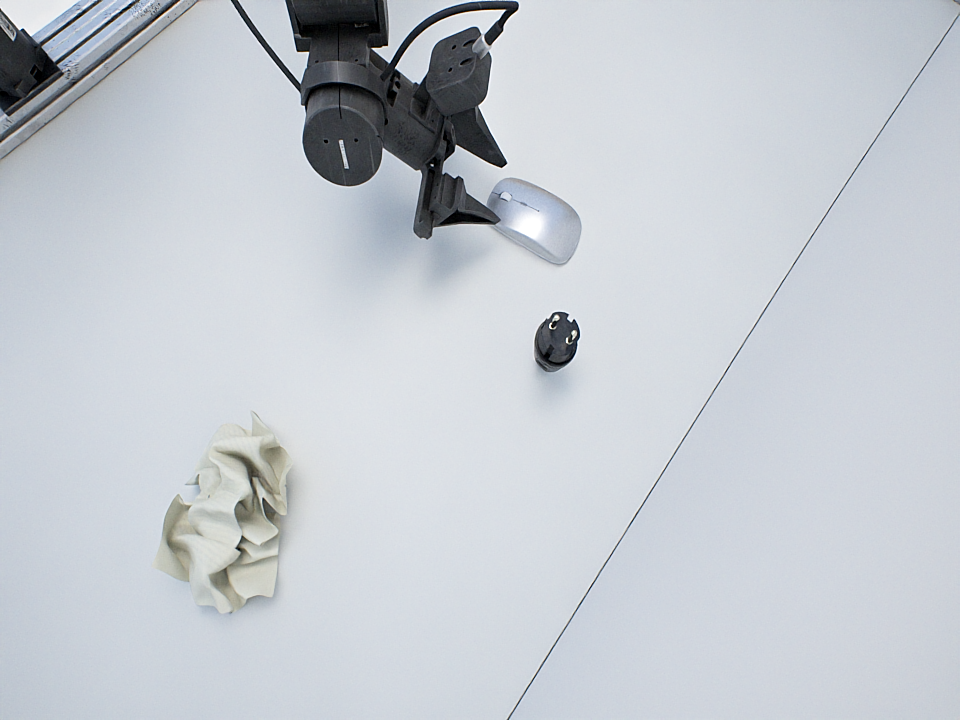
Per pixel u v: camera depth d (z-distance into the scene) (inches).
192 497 18.37
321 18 14.29
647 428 19.36
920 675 5.80
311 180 22.03
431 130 17.19
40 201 21.48
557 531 18.29
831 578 7.86
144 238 21.13
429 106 16.25
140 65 23.47
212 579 16.81
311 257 21.03
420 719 16.62
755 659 8.18
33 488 18.37
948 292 10.17
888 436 8.86
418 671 16.99
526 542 18.17
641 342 20.29
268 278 20.75
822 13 25.02
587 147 22.75
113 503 18.27
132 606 17.38
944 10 25.10
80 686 16.74
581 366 19.98
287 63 23.69
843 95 23.73
